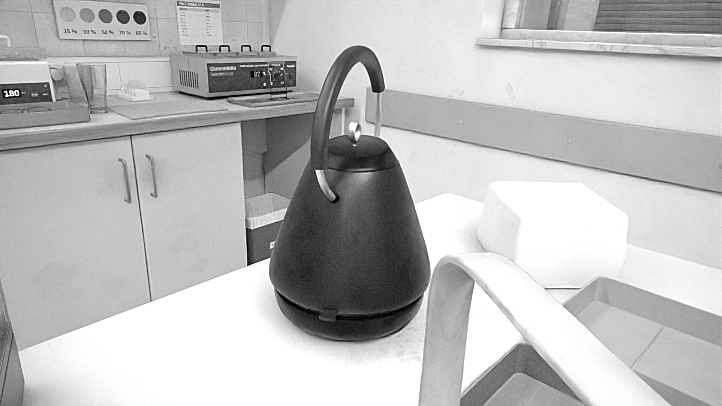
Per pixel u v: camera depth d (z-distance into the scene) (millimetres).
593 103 1598
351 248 483
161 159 1661
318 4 2294
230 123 1815
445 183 2048
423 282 528
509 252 647
